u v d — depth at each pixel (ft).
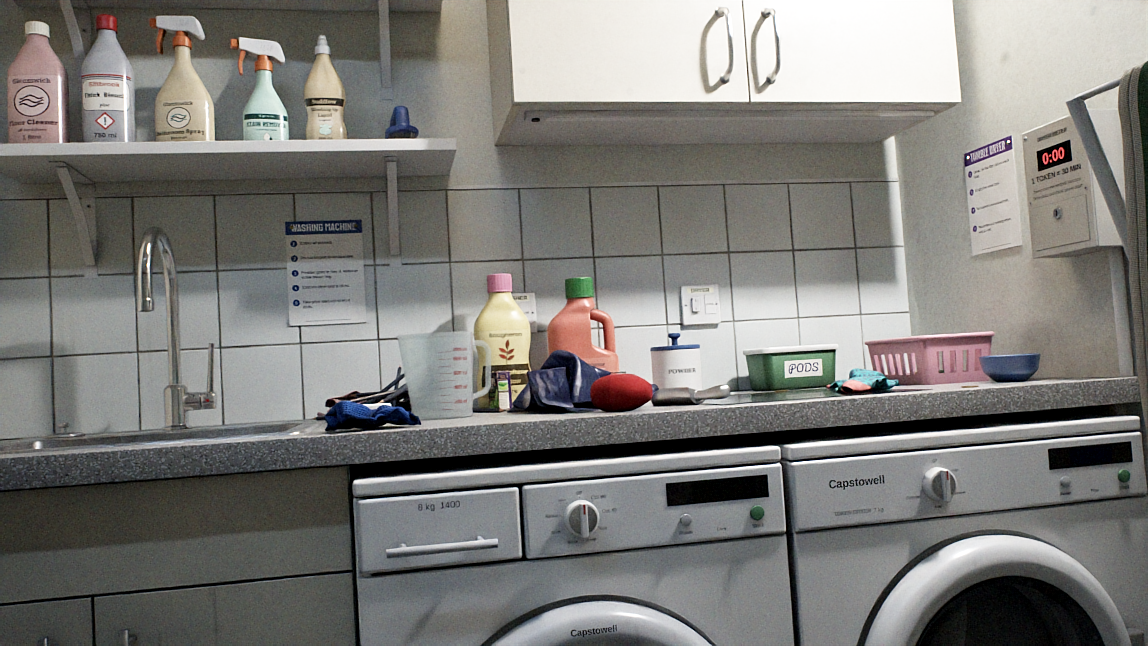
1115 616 4.412
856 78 5.828
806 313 6.740
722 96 5.638
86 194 5.813
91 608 3.831
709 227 6.637
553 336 5.962
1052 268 5.389
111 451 3.764
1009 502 4.490
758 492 4.235
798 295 6.738
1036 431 4.553
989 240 5.938
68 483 3.724
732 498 4.208
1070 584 4.372
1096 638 4.424
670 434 4.240
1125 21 4.762
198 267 5.925
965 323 6.238
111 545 3.860
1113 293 4.838
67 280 5.763
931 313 6.626
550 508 4.041
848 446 4.348
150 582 3.880
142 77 5.945
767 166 6.771
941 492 4.353
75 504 3.843
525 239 6.363
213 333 5.916
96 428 5.739
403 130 5.637
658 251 6.548
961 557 4.288
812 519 4.280
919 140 6.664
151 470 3.790
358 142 5.474
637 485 4.126
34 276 5.727
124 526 3.875
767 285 6.695
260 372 5.957
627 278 6.489
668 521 4.143
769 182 6.745
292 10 6.164
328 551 4.032
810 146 6.850
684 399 4.708
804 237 6.778
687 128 6.209
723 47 5.662
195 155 5.335
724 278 6.632
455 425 4.128
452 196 6.283
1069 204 4.883
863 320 6.828
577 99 5.454
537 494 4.034
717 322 6.564
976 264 6.089
